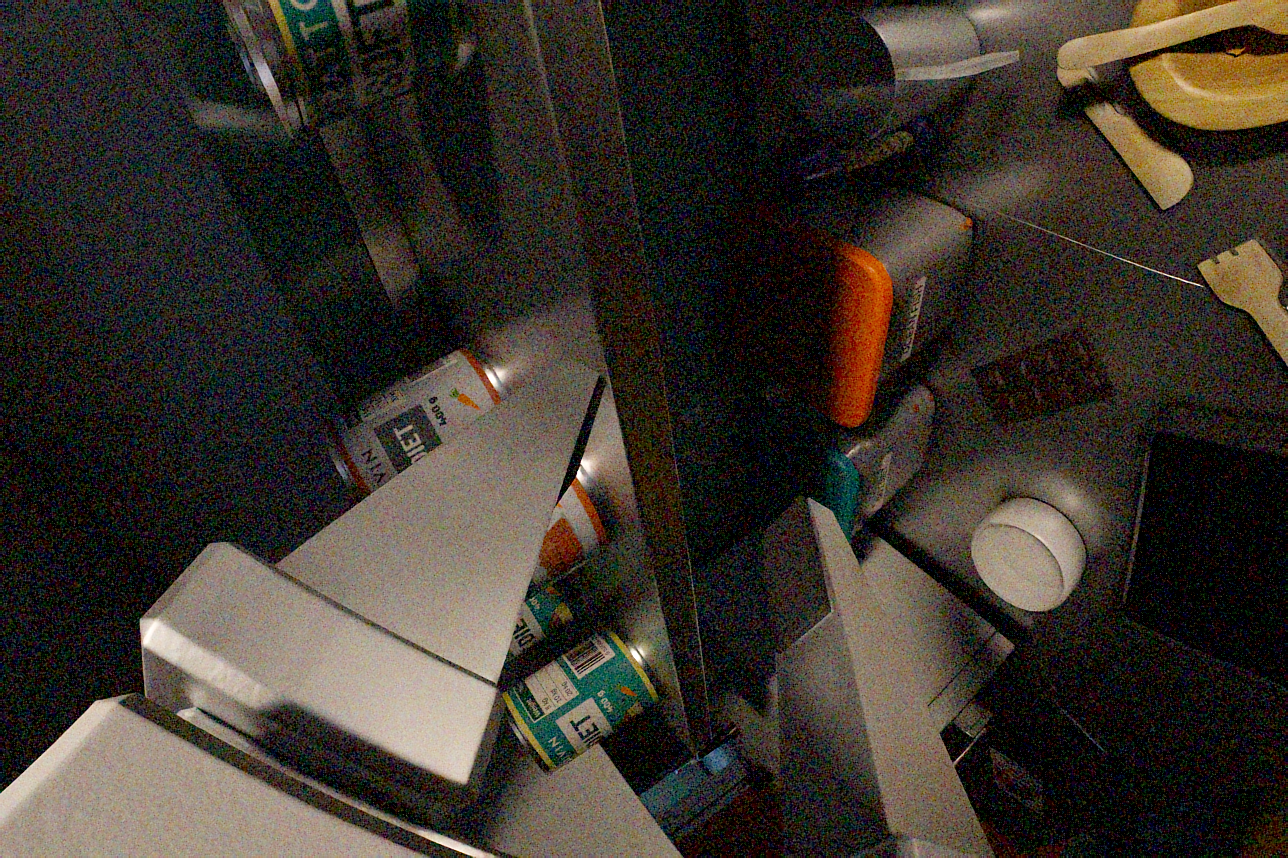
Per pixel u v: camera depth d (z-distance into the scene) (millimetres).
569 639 771
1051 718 612
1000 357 483
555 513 284
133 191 279
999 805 791
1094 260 363
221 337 353
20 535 267
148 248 299
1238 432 306
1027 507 507
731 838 1901
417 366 452
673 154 479
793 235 410
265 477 421
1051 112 337
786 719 87
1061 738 609
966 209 440
